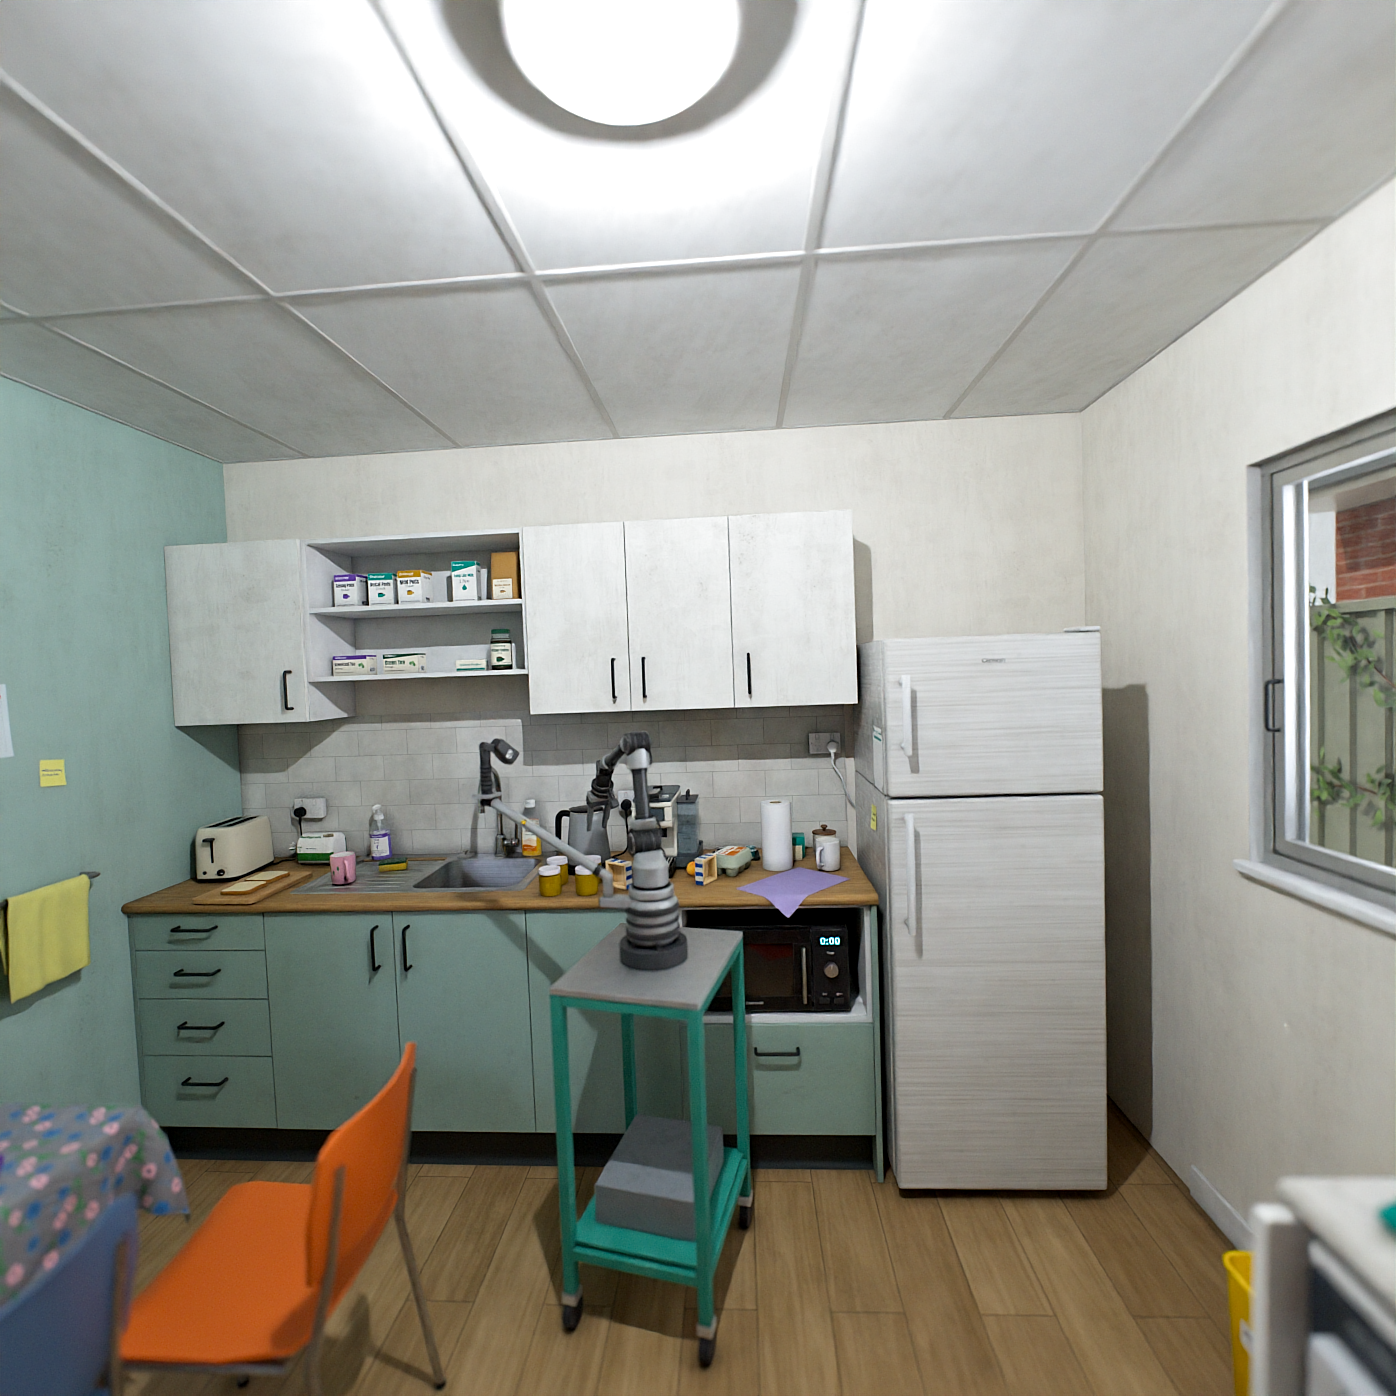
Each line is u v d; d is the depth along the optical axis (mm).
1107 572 2469
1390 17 1001
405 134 1165
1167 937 2185
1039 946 2044
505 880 2722
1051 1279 1818
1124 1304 1737
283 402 2258
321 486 2820
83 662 2203
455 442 2701
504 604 2486
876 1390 1555
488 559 2776
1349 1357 816
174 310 1679
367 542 2531
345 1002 2285
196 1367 1213
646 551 2412
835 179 1314
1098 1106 2050
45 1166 1273
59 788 2110
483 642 2790
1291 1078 1693
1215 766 1937
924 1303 1765
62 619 2138
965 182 1334
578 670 2444
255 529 2845
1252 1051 1824
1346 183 1365
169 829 2516
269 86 1058
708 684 2415
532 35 936
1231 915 1891
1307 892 1591
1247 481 1781
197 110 1096
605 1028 2230
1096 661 2002
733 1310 1767
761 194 1350
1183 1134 2130
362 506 2811
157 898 2368
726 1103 2212
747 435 2698
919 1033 2077
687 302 1741
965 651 2026
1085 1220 2005
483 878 2728
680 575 2407
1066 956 2040
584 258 1538
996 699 2025
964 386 2338
